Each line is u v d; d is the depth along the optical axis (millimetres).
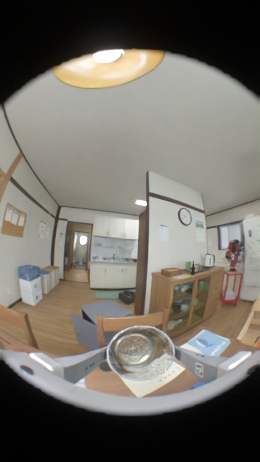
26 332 135
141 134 834
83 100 336
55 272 2157
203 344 217
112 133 816
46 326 660
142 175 1603
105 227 2933
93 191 2139
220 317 945
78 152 1036
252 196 1333
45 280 1544
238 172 958
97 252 3086
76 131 700
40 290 1270
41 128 459
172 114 523
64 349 441
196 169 1255
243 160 696
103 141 922
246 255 1267
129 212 3450
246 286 1106
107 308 891
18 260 1032
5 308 126
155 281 1126
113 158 1229
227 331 574
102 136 845
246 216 1400
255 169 685
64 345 499
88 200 2584
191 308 914
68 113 432
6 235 755
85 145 942
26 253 1302
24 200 1115
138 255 1690
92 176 1616
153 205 1394
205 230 1739
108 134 826
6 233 748
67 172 1413
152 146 999
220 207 2321
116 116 597
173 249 1402
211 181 1427
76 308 1373
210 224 2948
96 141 908
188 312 929
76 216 3016
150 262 1257
